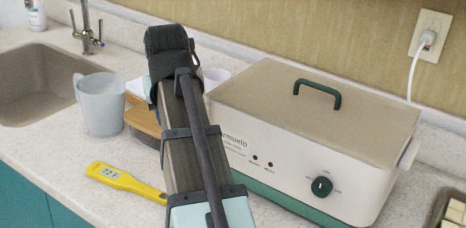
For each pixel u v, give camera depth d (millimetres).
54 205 959
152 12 1387
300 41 1120
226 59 1235
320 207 778
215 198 454
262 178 833
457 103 953
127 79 1276
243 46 1220
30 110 1422
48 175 887
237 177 879
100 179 874
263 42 1188
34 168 902
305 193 785
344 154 703
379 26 983
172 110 575
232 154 853
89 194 849
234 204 486
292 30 1120
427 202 899
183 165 516
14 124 1033
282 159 782
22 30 1549
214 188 461
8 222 1220
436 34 909
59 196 854
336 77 1091
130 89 1129
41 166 910
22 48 1429
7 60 1396
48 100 1484
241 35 1221
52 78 1501
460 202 888
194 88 606
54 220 998
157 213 819
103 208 819
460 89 936
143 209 825
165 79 606
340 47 1062
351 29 1025
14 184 1055
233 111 802
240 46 1226
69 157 943
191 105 527
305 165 757
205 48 1265
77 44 1472
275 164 797
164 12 1356
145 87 762
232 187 497
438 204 859
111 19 1453
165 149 533
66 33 1550
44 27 1549
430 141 983
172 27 670
